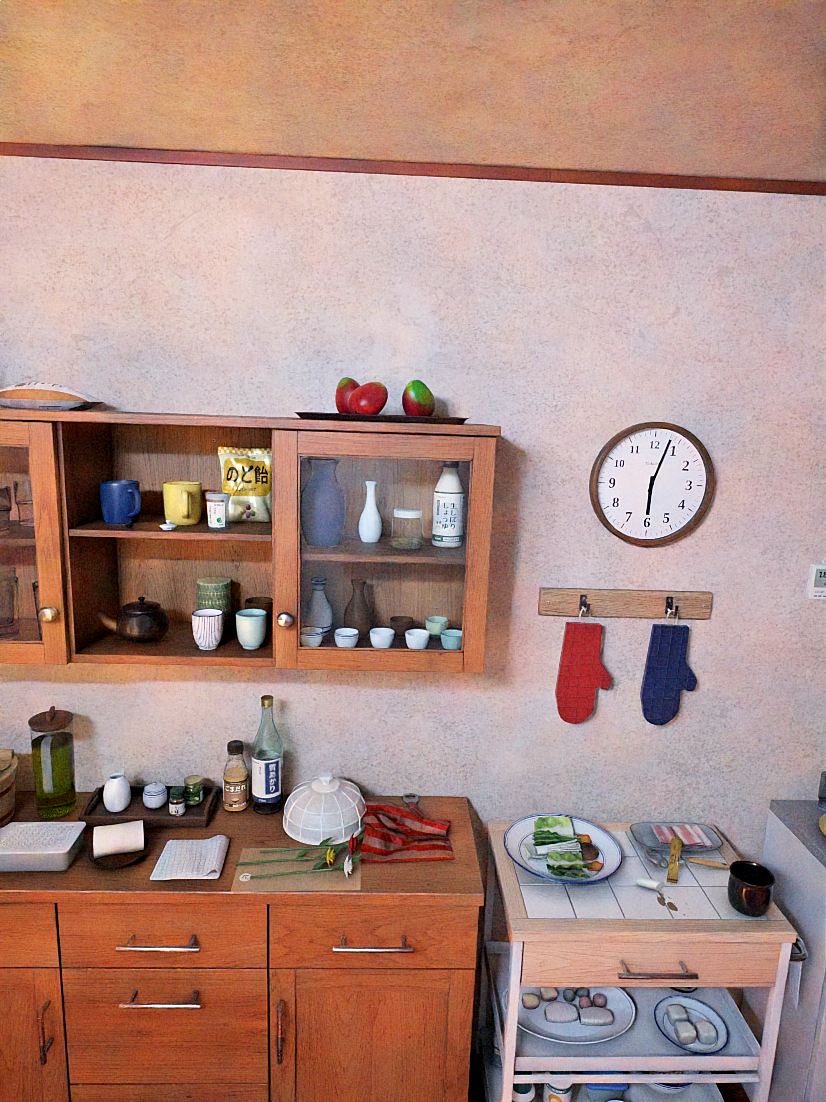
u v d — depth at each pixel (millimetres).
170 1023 1547
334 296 1651
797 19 982
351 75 1192
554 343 1689
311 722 1853
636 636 1839
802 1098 1744
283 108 1333
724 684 1873
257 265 1632
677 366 1709
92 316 1641
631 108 1281
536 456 1739
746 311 1690
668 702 1815
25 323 1639
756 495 1778
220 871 1528
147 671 1811
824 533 1803
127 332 1650
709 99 1234
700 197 1637
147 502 1717
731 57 1090
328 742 1866
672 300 1679
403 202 1617
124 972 1519
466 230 1633
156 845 1630
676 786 1926
